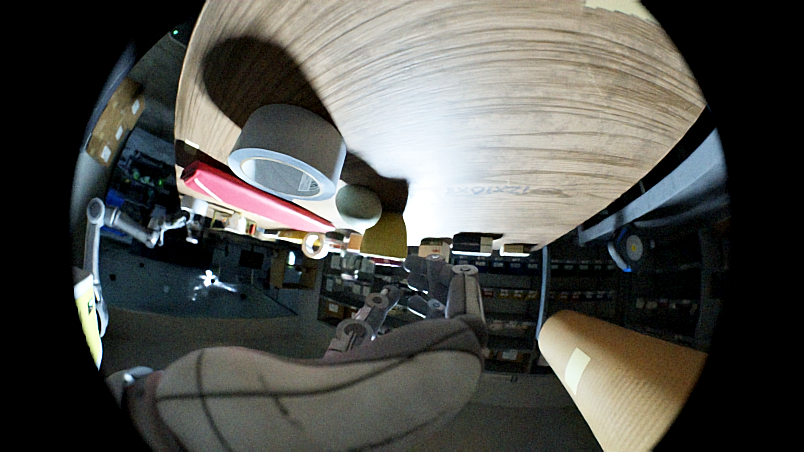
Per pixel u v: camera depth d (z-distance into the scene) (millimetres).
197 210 403
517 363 1441
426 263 131
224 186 206
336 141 141
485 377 1352
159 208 2856
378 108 114
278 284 2575
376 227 328
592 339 177
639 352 70
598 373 113
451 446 940
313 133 118
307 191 187
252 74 72
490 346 1447
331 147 136
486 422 1225
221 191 218
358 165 199
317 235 758
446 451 881
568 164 125
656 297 479
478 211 292
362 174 220
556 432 738
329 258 2654
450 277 110
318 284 3148
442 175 199
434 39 60
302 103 107
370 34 59
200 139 126
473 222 355
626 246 246
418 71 81
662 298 395
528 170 154
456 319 60
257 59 61
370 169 206
